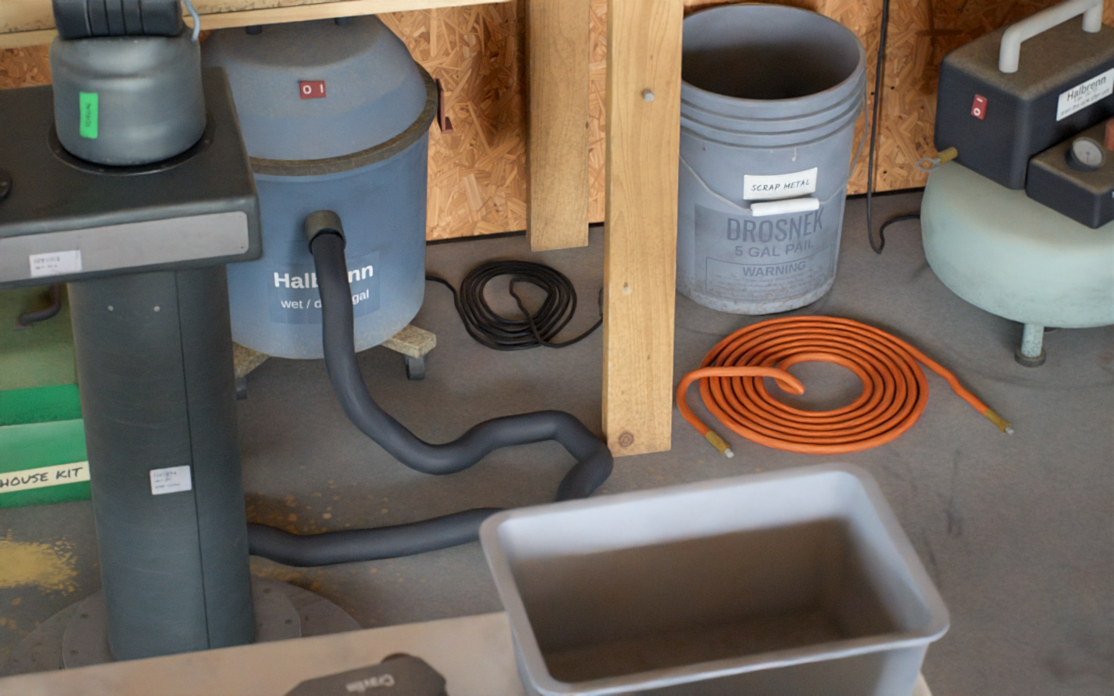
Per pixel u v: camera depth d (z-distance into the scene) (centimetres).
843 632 232.6
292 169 364.8
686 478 375.0
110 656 323.1
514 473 376.0
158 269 282.2
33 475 367.5
